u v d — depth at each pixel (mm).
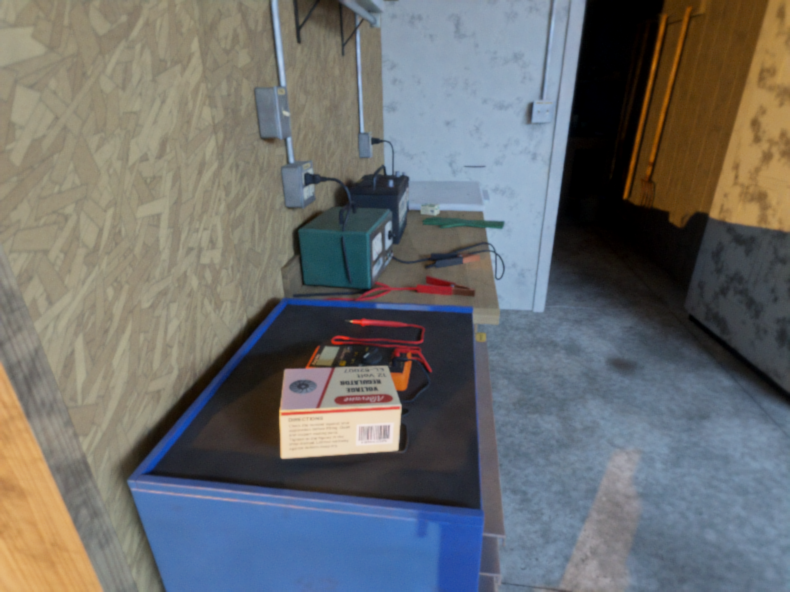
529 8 2270
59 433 516
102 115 560
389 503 518
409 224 1827
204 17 770
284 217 1162
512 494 1618
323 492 547
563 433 1897
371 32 2153
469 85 2451
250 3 933
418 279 1295
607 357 2422
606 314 2878
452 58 2409
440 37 2377
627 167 4393
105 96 564
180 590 639
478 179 2648
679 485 1642
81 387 545
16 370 462
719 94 2880
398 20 2372
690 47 3274
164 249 689
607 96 5088
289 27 1145
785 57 2074
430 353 831
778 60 2116
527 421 1969
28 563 589
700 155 3074
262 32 993
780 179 2104
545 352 2479
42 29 477
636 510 1548
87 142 539
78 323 537
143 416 657
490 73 2413
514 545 1438
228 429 653
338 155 1655
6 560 595
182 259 735
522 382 2230
